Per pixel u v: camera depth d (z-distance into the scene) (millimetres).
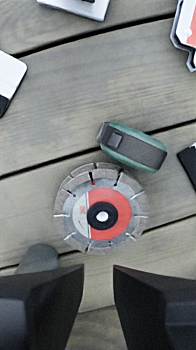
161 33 276
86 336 342
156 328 54
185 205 347
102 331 344
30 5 258
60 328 76
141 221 299
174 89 297
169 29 275
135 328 72
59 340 75
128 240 306
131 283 80
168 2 265
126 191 287
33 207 333
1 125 297
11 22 262
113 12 266
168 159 325
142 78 291
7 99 281
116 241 306
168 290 53
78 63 282
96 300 389
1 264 358
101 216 304
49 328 66
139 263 371
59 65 281
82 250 306
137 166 246
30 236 346
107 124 294
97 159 319
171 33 273
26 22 264
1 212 332
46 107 295
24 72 277
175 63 287
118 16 268
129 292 82
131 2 263
